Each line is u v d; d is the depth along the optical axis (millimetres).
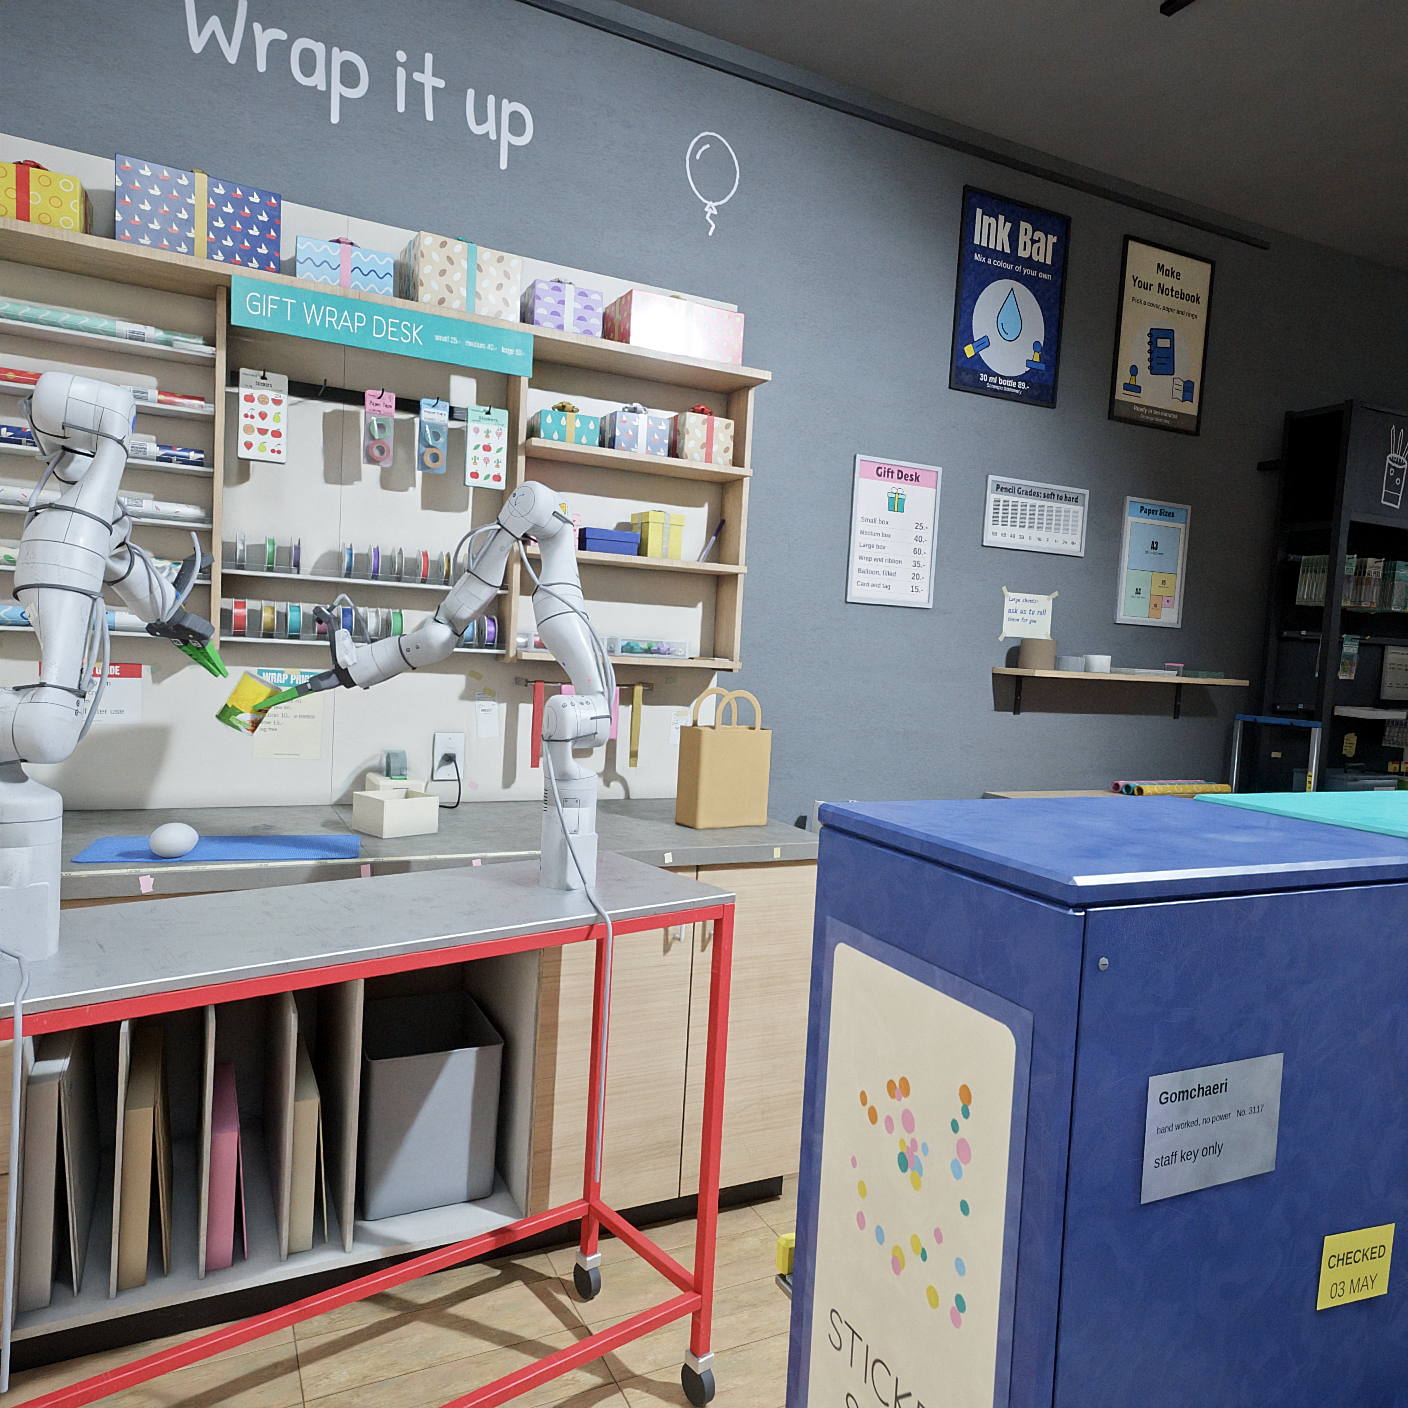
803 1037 2469
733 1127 2401
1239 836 702
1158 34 2784
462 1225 2173
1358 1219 663
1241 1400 623
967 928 602
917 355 3275
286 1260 2029
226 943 1394
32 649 2264
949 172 3274
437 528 2623
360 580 2457
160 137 2327
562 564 1899
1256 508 4034
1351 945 639
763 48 2931
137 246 2106
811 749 3213
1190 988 578
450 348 2385
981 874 594
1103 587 3710
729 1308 2139
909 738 3378
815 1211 737
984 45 2865
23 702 1265
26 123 2220
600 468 2803
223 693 2435
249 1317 2044
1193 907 574
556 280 2573
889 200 3184
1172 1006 572
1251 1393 627
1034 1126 553
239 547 2357
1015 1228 563
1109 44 2836
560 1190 2219
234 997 1301
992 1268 578
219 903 1586
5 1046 1752
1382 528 4211
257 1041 2534
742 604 3065
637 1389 1900
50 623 1292
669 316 2644
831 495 3174
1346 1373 668
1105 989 548
